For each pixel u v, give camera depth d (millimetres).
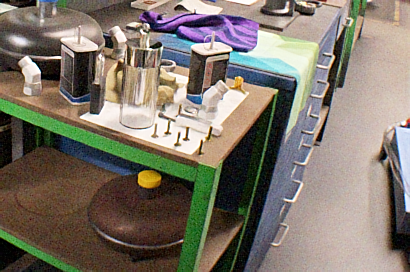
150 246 928
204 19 1300
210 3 1668
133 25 1327
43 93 969
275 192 1240
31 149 1473
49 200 1165
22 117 939
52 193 1195
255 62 1134
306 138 1598
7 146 1719
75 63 909
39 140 1415
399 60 3832
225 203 1185
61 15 1098
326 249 1634
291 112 1081
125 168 1335
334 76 2402
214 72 937
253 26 1368
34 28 1010
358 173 2165
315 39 1331
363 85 3290
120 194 1034
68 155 1381
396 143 2114
